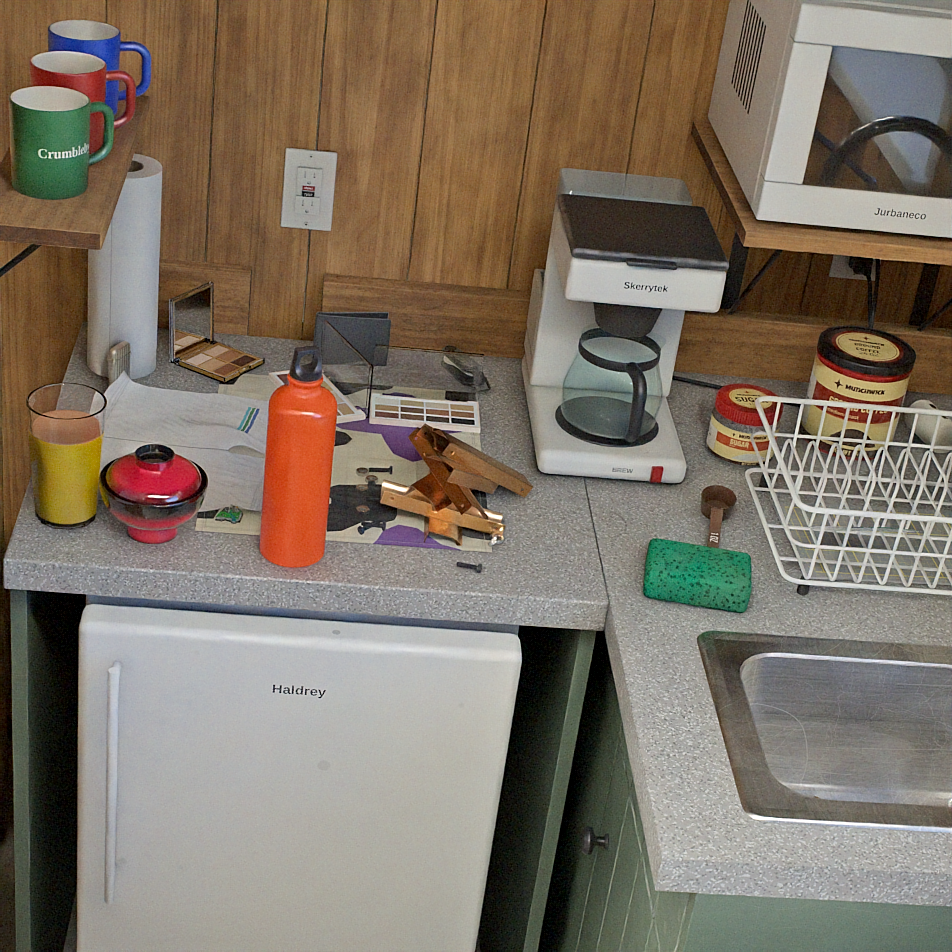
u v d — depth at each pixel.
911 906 1.691
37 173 1.809
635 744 1.808
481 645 2.022
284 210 2.448
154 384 2.343
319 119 2.392
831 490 2.305
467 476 2.098
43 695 2.229
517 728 2.553
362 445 2.262
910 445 2.277
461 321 2.510
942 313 2.578
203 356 2.415
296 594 1.987
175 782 2.083
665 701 1.860
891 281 2.548
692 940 1.700
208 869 2.152
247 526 2.062
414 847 2.149
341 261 2.495
